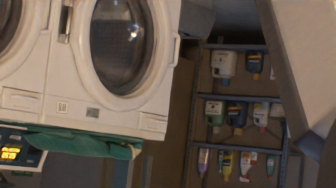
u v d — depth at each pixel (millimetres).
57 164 9117
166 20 3336
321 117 61
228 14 7064
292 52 69
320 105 62
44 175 9194
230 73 7874
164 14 3326
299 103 64
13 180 8893
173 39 3453
